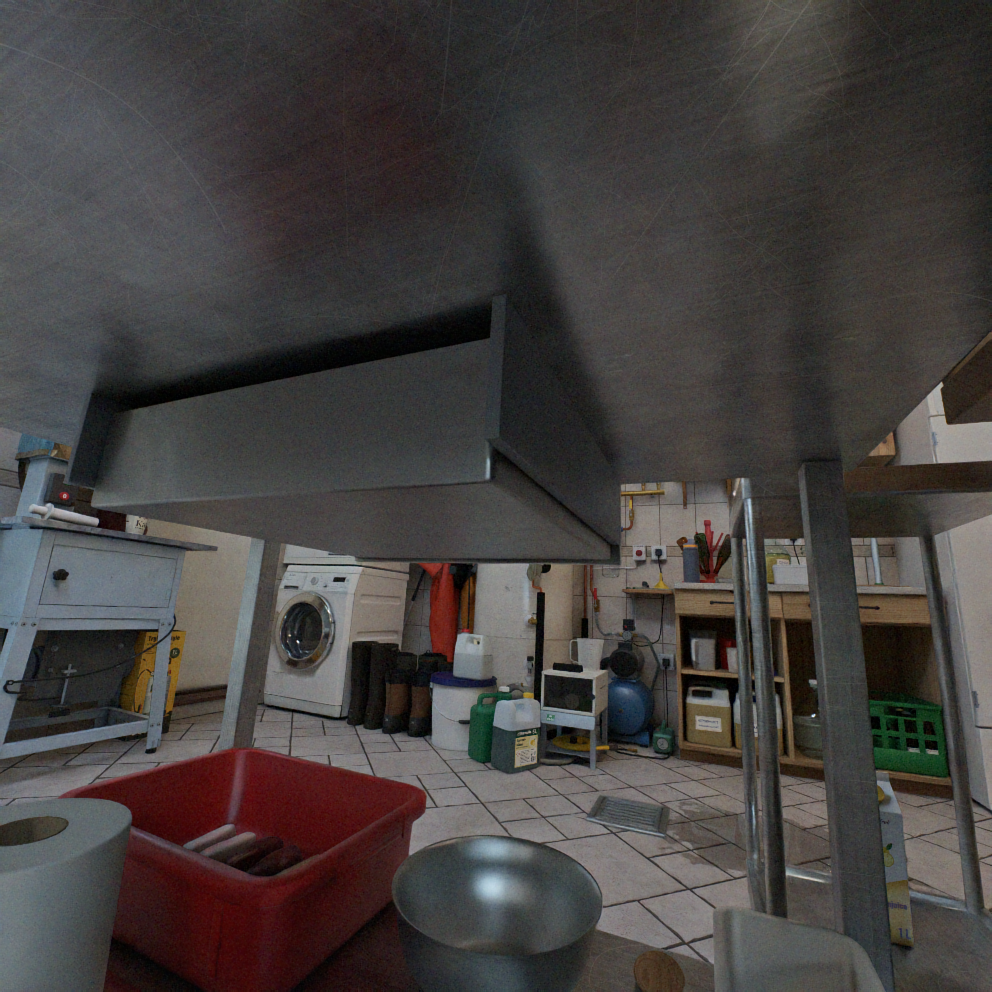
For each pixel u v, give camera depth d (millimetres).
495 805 1585
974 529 1848
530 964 395
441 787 1718
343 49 165
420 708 2390
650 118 183
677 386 399
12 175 222
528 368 325
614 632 2892
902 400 399
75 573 1684
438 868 563
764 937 458
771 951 453
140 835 496
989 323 292
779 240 239
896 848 718
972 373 362
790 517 820
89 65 172
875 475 660
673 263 260
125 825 307
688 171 205
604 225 237
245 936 429
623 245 249
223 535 2884
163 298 314
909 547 2253
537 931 532
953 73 160
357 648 2592
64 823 305
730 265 258
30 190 230
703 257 254
